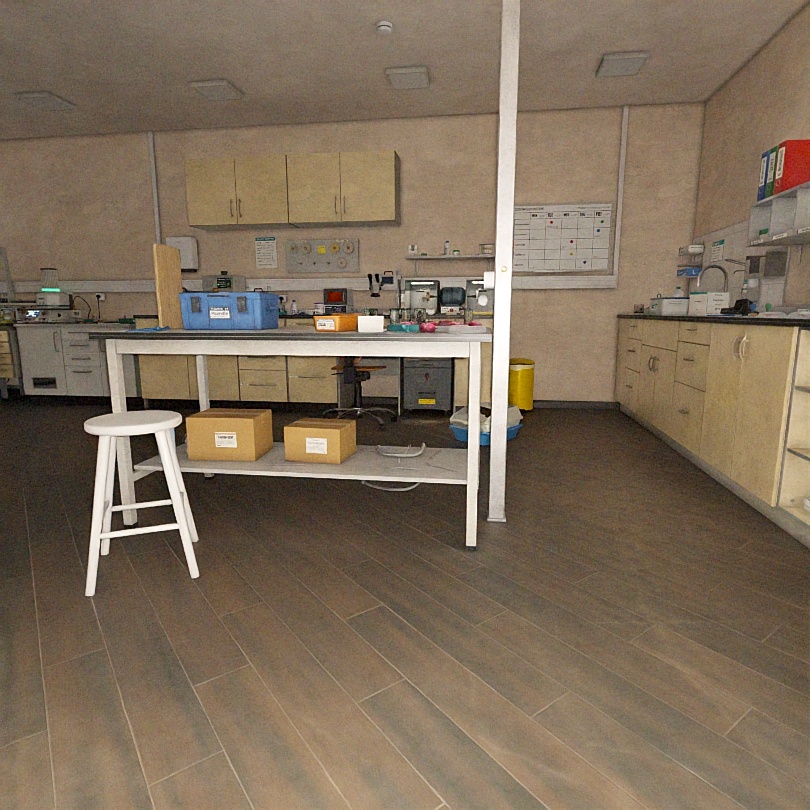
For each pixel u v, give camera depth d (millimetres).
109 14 3205
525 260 4978
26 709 1260
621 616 1641
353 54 3708
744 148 3837
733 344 2591
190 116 4882
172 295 2497
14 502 2629
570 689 1325
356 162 4746
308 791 1044
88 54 3703
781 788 1049
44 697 1299
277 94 4390
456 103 4585
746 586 1819
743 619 1624
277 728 1202
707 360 2967
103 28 3364
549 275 4982
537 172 4843
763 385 2366
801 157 2829
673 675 1375
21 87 4246
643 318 4122
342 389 4952
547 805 1014
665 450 3594
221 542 2171
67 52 3674
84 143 5411
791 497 2243
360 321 2086
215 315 2353
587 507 2552
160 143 5298
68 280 5698
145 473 2396
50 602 1724
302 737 1176
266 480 2967
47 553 2074
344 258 5213
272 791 1044
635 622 1609
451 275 5111
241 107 4668
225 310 2345
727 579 1866
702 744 1156
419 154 4963
